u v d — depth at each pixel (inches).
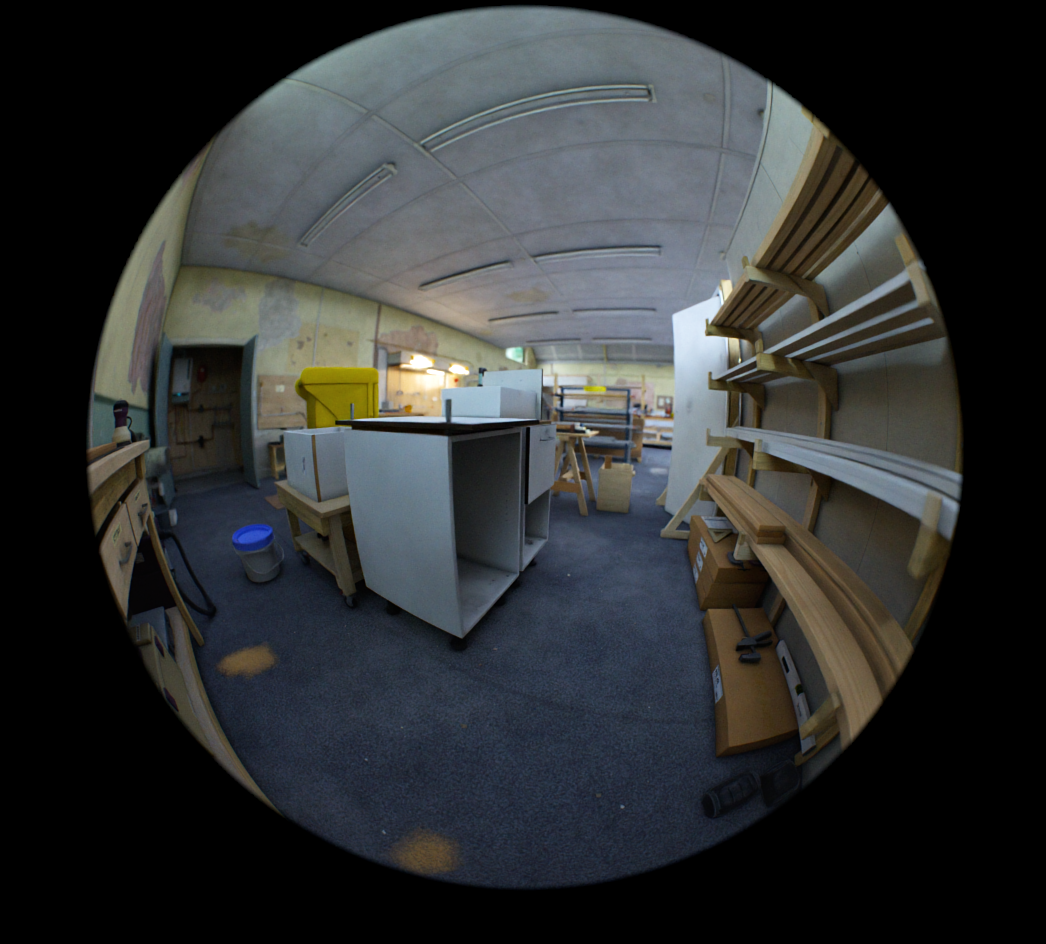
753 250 40.00
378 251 111.93
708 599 41.04
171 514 38.42
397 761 13.84
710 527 57.95
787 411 38.50
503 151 54.56
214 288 60.69
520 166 62.72
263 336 104.35
